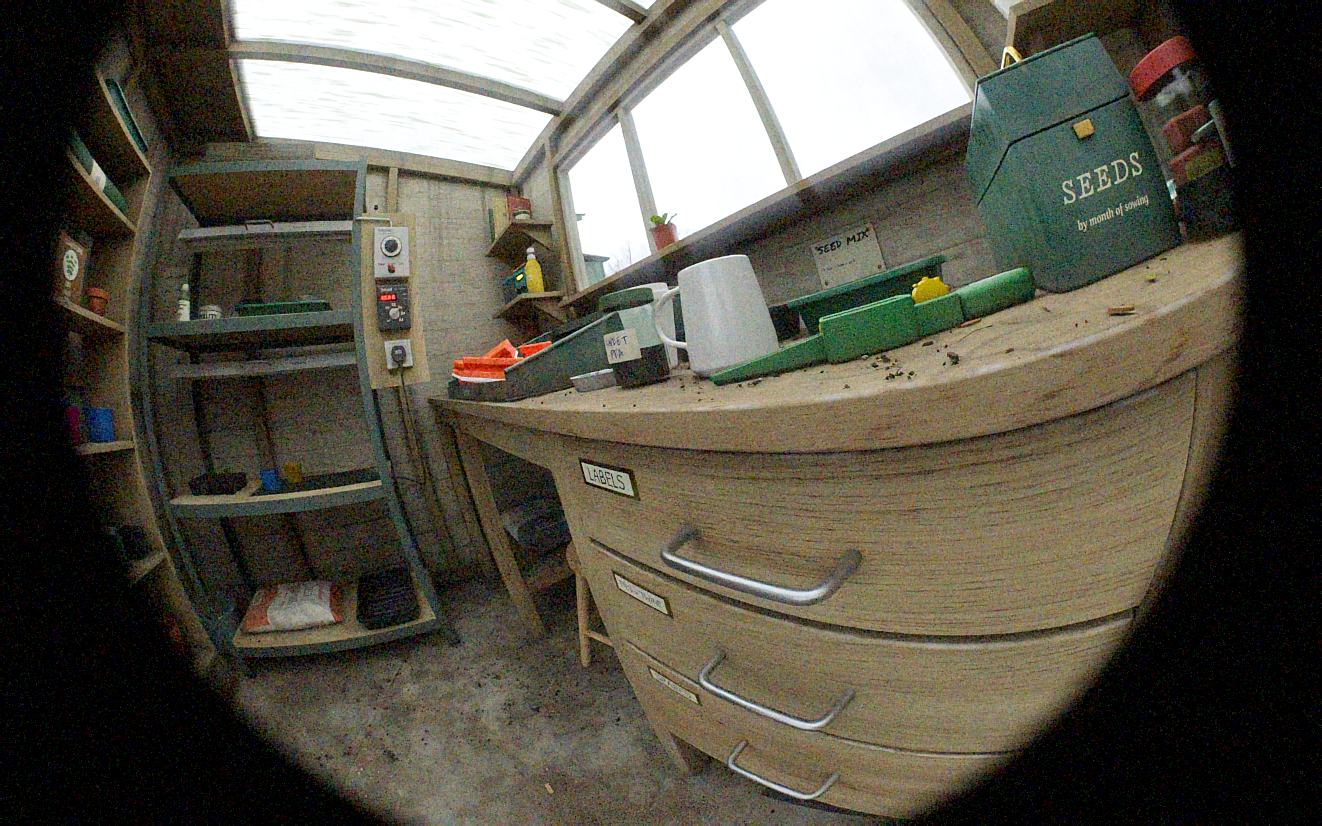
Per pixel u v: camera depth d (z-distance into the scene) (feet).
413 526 3.590
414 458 3.873
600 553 1.042
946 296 0.576
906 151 1.645
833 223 2.284
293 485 2.147
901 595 0.348
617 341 1.211
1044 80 0.331
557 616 2.901
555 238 5.209
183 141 1.870
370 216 3.167
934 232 1.752
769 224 2.504
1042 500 0.216
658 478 0.791
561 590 3.465
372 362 2.863
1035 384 0.233
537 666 2.026
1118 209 0.250
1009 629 0.172
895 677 0.292
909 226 1.873
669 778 0.728
